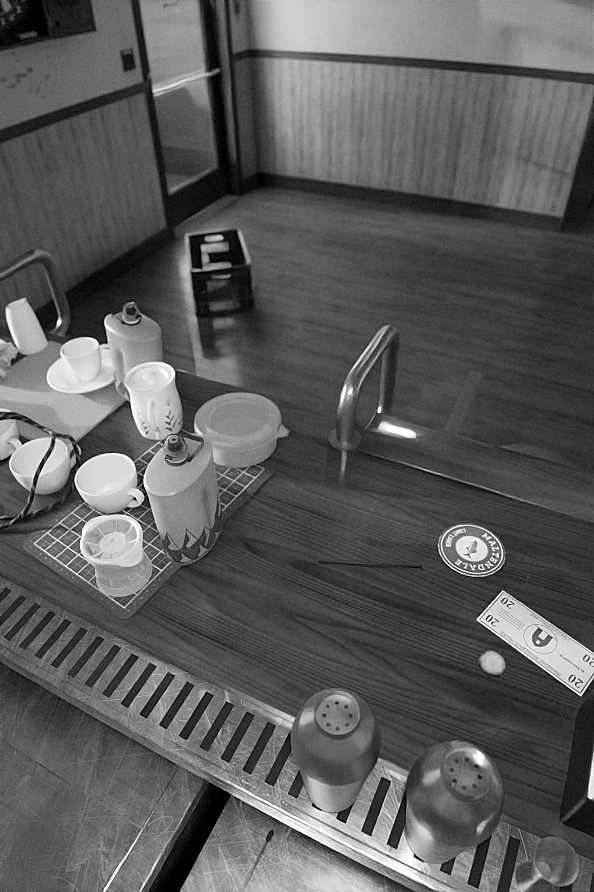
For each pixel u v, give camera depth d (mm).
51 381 1181
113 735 889
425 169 4488
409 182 4607
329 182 4899
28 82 2889
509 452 1007
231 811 895
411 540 895
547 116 3892
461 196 4494
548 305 3526
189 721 718
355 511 941
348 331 3345
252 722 717
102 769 852
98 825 808
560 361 3086
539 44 3652
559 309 3489
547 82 3766
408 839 596
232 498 965
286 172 5020
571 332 3296
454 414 2774
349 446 1046
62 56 3018
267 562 872
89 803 830
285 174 5036
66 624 822
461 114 4129
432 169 4465
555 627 778
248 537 907
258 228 4478
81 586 843
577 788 580
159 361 1083
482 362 3092
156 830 791
